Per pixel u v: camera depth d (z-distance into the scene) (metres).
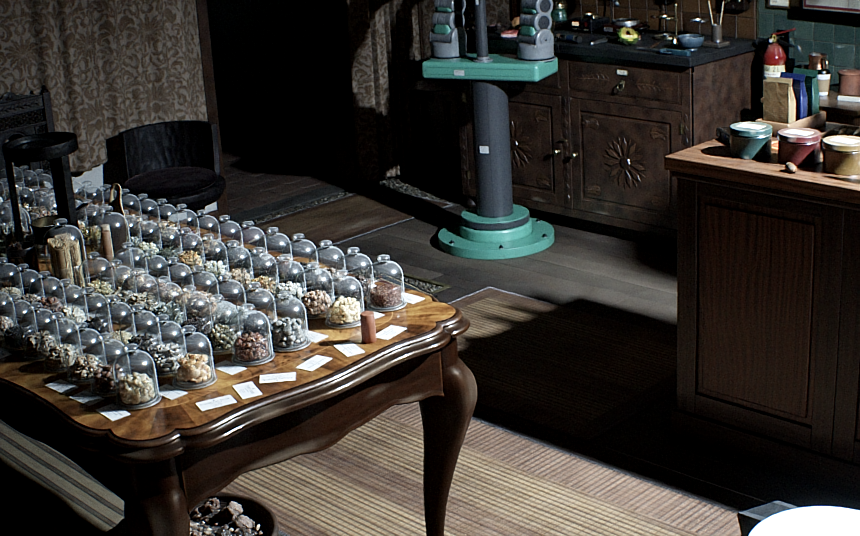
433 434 3.057
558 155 6.024
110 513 3.704
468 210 6.029
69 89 5.649
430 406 3.021
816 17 5.432
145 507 2.463
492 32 6.260
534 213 6.307
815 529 2.276
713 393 3.826
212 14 8.619
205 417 2.514
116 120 5.895
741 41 5.666
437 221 6.380
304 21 7.939
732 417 3.784
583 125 5.866
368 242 6.118
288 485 3.835
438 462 3.089
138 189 5.588
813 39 5.477
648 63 5.502
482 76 5.652
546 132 6.040
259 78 8.430
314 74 8.010
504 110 5.755
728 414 3.792
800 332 3.531
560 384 4.423
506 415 4.226
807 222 3.428
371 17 6.814
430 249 5.960
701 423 3.858
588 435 4.037
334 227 6.370
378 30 6.867
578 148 5.924
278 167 7.651
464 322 2.981
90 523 3.650
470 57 5.798
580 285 5.375
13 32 5.423
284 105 8.315
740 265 3.619
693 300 3.772
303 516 3.650
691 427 3.891
